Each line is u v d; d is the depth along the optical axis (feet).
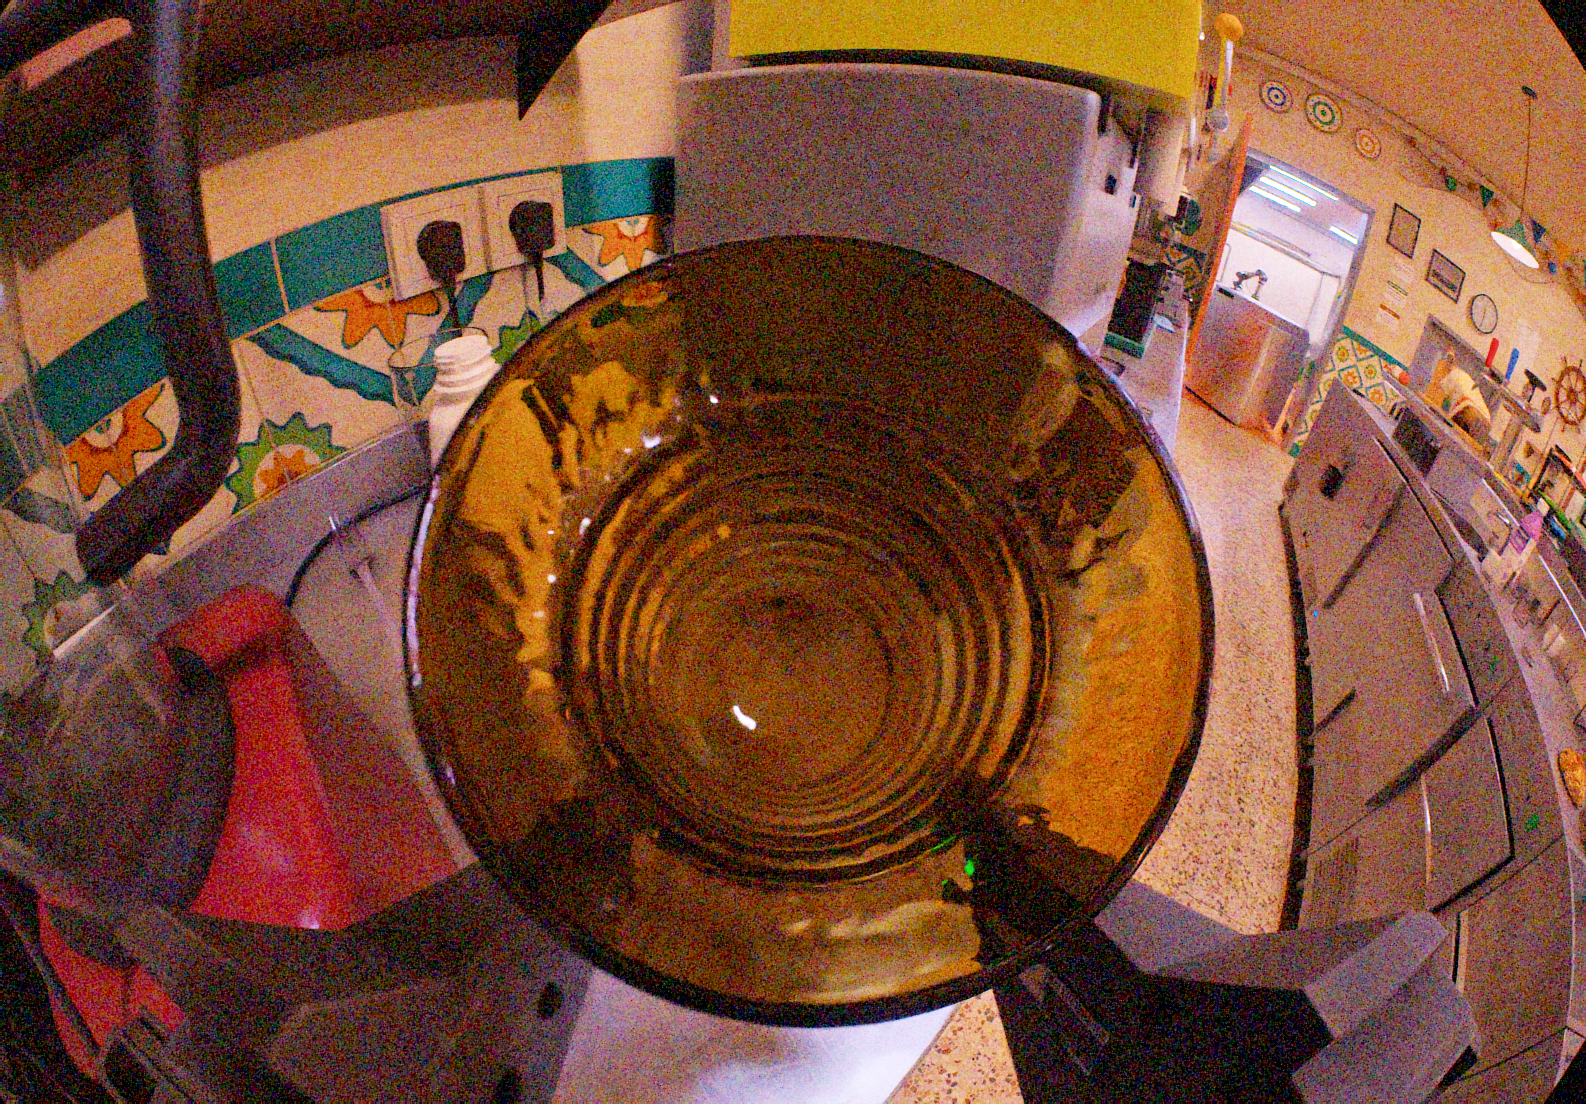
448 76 0.940
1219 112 0.711
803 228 1.371
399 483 1.470
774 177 1.330
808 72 1.077
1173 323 4.491
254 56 0.423
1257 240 12.560
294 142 0.733
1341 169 5.489
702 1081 0.523
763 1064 0.549
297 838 0.309
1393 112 3.391
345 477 1.304
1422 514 2.748
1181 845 3.355
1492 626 1.462
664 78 1.436
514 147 1.233
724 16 1.217
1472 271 3.788
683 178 1.519
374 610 1.123
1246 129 5.039
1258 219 19.831
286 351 1.020
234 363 0.260
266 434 1.067
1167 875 3.175
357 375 1.234
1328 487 5.232
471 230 1.238
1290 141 6.091
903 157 1.084
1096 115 0.764
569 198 1.478
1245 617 5.436
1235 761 3.908
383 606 1.091
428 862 0.566
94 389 0.556
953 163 1.020
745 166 1.363
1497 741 1.090
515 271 1.483
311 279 0.984
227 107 0.520
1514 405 1.810
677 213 1.615
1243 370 9.832
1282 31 3.814
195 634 0.435
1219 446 9.422
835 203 1.268
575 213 1.527
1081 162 0.843
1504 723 1.073
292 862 0.289
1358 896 1.822
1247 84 5.986
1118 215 1.282
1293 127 5.818
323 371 1.140
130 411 0.677
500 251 1.347
